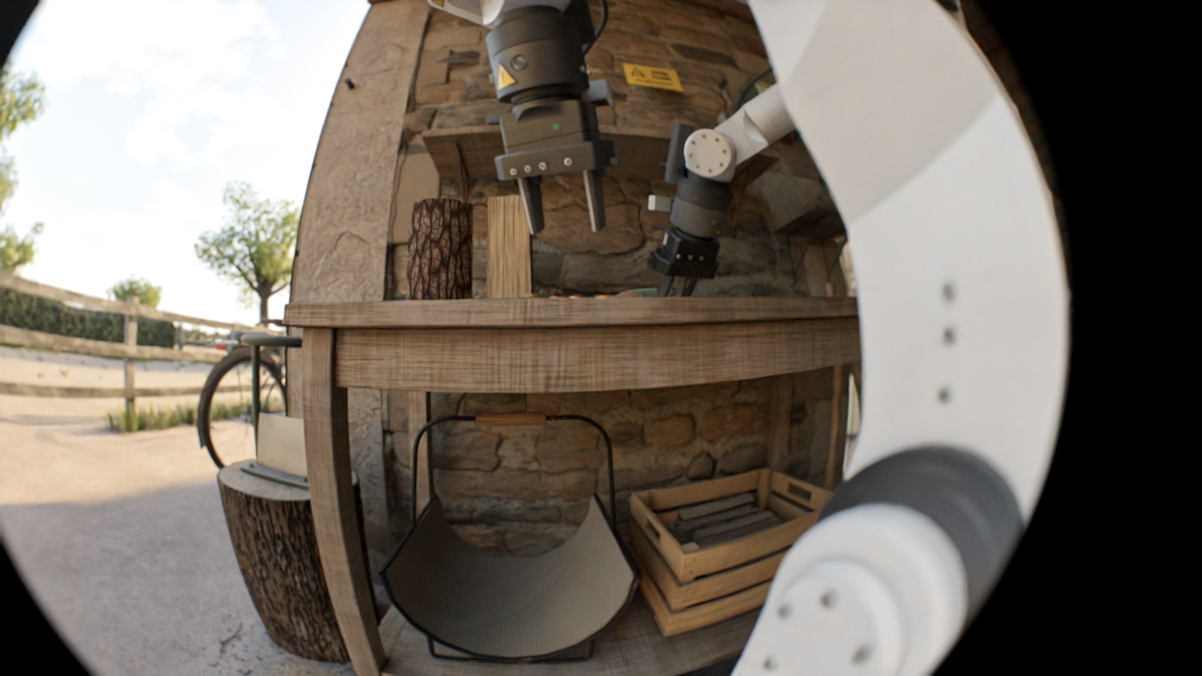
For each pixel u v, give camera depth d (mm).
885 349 82
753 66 1001
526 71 239
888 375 78
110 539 361
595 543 574
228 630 350
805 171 914
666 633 361
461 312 350
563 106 258
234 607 444
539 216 344
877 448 77
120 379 3093
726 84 986
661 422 824
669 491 672
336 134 988
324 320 354
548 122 271
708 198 408
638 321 342
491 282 595
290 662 342
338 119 1000
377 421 840
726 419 810
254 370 621
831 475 588
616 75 1004
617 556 451
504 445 833
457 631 392
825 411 783
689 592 375
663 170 857
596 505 652
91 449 802
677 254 476
